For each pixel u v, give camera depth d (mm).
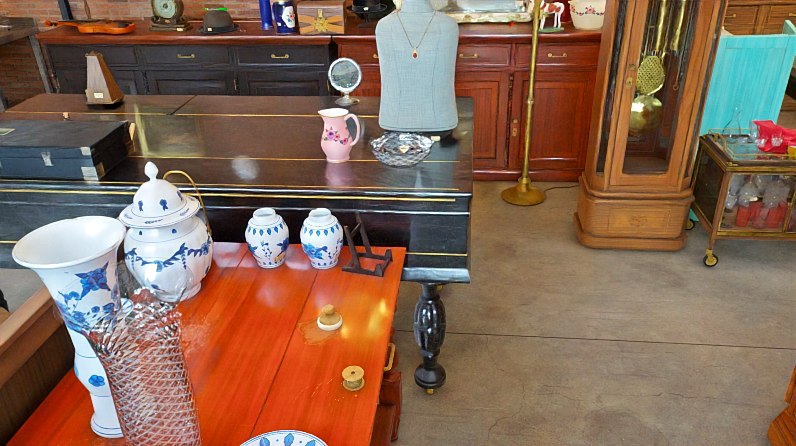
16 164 2110
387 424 2099
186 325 1673
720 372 2574
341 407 1393
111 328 1249
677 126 3132
